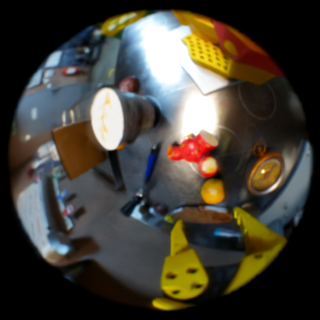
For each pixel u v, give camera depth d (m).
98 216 0.312
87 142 0.293
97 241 0.208
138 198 0.278
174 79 0.104
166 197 0.237
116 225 0.298
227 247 0.173
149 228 0.310
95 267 0.102
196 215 0.193
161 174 0.206
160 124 0.154
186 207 0.206
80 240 0.177
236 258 0.122
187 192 0.192
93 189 0.445
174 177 0.191
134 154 0.221
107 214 0.335
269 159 0.069
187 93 0.108
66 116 1.213
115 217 0.331
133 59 0.105
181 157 0.138
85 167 0.308
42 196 0.181
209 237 0.234
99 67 0.998
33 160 0.505
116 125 0.086
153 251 0.221
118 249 0.206
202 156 0.103
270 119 0.055
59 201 0.281
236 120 0.090
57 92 0.707
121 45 0.085
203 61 0.054
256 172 0.089
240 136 0.096
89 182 0.485
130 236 0.267
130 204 0.250
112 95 0.071
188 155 0.115
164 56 0.085
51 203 0.245
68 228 0.189
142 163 0.221
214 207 0.167
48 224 0.105
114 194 0.445
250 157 0.097
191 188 0.182
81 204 0.336
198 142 0.110
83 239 0.188
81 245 0.160
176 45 0.058
